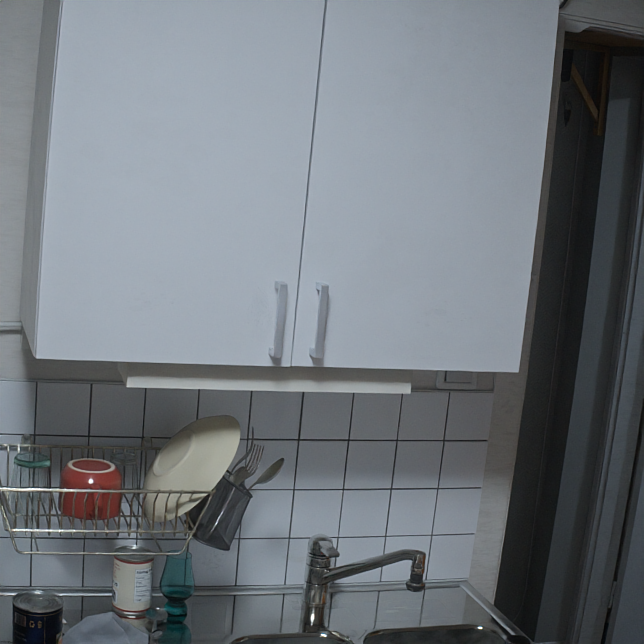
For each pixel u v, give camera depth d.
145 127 1.801
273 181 1.874
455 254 1.986
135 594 2.191
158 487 2.102
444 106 1.932
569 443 4.065
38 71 2.042
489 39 1.932
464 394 2.429
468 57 1.928
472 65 1.932
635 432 4.090
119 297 1.839
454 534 2.487
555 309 4.081
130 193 1.814
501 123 1.966
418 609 2.355
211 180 1.846
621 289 4.003
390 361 1.988
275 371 1.973
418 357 2.002
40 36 2.059
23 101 2.080
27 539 2.224
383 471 2.409
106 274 1.826
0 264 2.123
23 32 2.056
